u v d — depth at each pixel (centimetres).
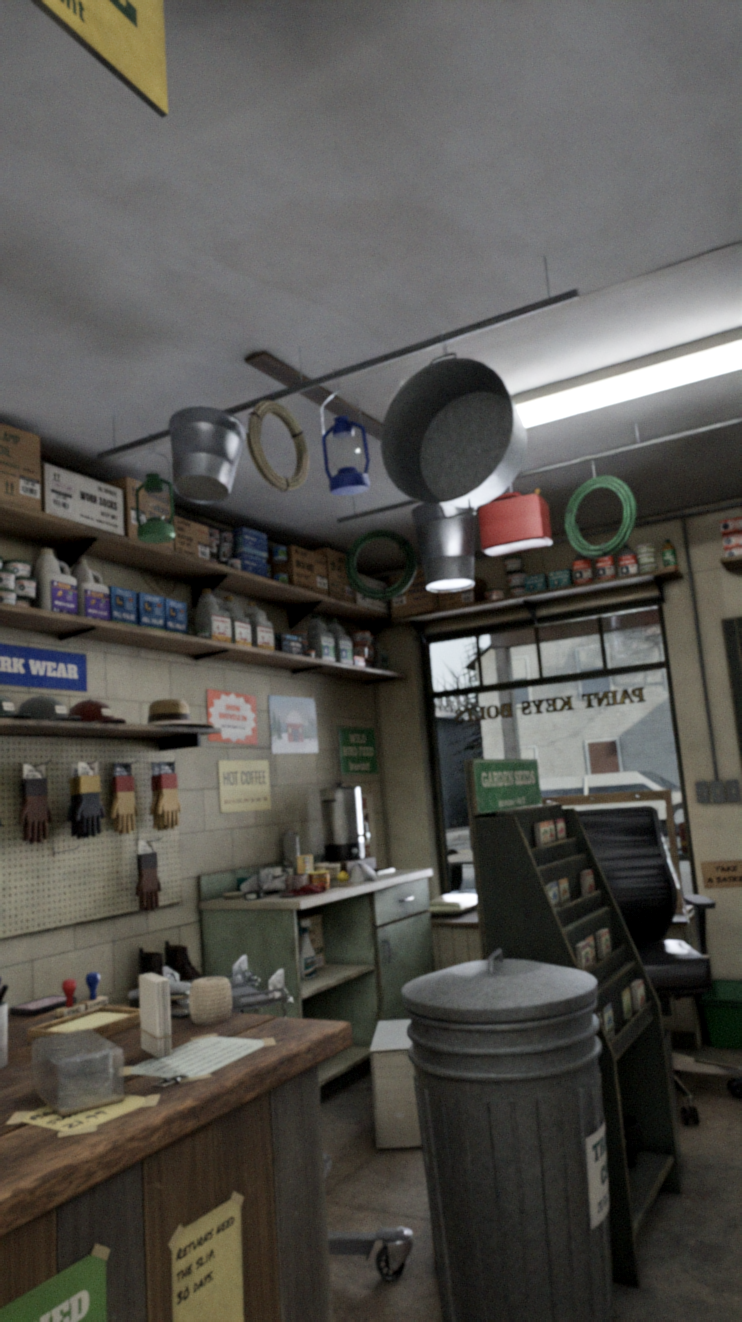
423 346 269.4
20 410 324.6
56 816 350.1
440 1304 233.9
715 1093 372.2
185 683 430.6
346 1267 255.7
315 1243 147.7
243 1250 132.8
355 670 531.3
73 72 179.0
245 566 451.8
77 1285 106.8
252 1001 260.2
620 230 243.8
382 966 446.0
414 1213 285.5
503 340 299.3
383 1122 339.1
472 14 172.4
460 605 543.7
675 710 508.0
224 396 325.4
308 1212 147.2
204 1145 128.5
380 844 573.1
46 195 213.8
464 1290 207.8
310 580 495.5
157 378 308.2
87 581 367.2
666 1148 288.5
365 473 281.6
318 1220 149.3
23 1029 165.4
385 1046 348.1
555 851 291.4
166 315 269.4
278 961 392.3
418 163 212.1
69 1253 106.7
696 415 374.2
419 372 264.1
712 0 173.2
